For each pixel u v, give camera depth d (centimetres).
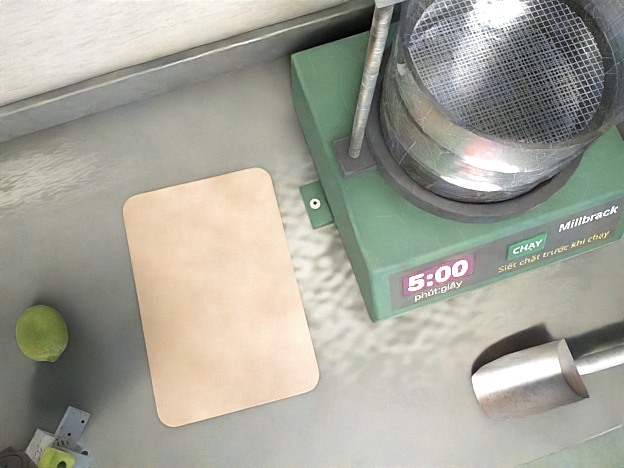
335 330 67.5
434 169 51.0
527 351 64.5
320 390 65.8
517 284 68.7
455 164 47.9
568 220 59.0
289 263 69.3
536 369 66.0
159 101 75.5
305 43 75.5
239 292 68.4
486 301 68.2
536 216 57.4
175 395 65.4
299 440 64.4
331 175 60.3
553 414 64.8
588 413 64.8
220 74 75.9
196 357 66.5
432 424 64.7
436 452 63.9
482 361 66.4
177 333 67.2
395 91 47.9
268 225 70.6
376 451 64.0
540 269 69.2
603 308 67.9
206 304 68.1
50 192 72.3
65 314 68.3
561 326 67.4
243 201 71.4
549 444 64.0
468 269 60.2
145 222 70.8
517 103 58.1
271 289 68.5
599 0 47.4
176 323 67.5
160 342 67.0
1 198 72.2
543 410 61.9
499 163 45.1
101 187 72.4
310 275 69.2
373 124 56.3
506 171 45.9
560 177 54.7
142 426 64.9
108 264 69.8
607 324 67.4
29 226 71.2
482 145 43.0
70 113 73.1
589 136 41.3
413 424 64.7
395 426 64.7
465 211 53.9
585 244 63.4
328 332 67.4
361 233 57.2
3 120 69.5
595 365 62.0
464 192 52.8
